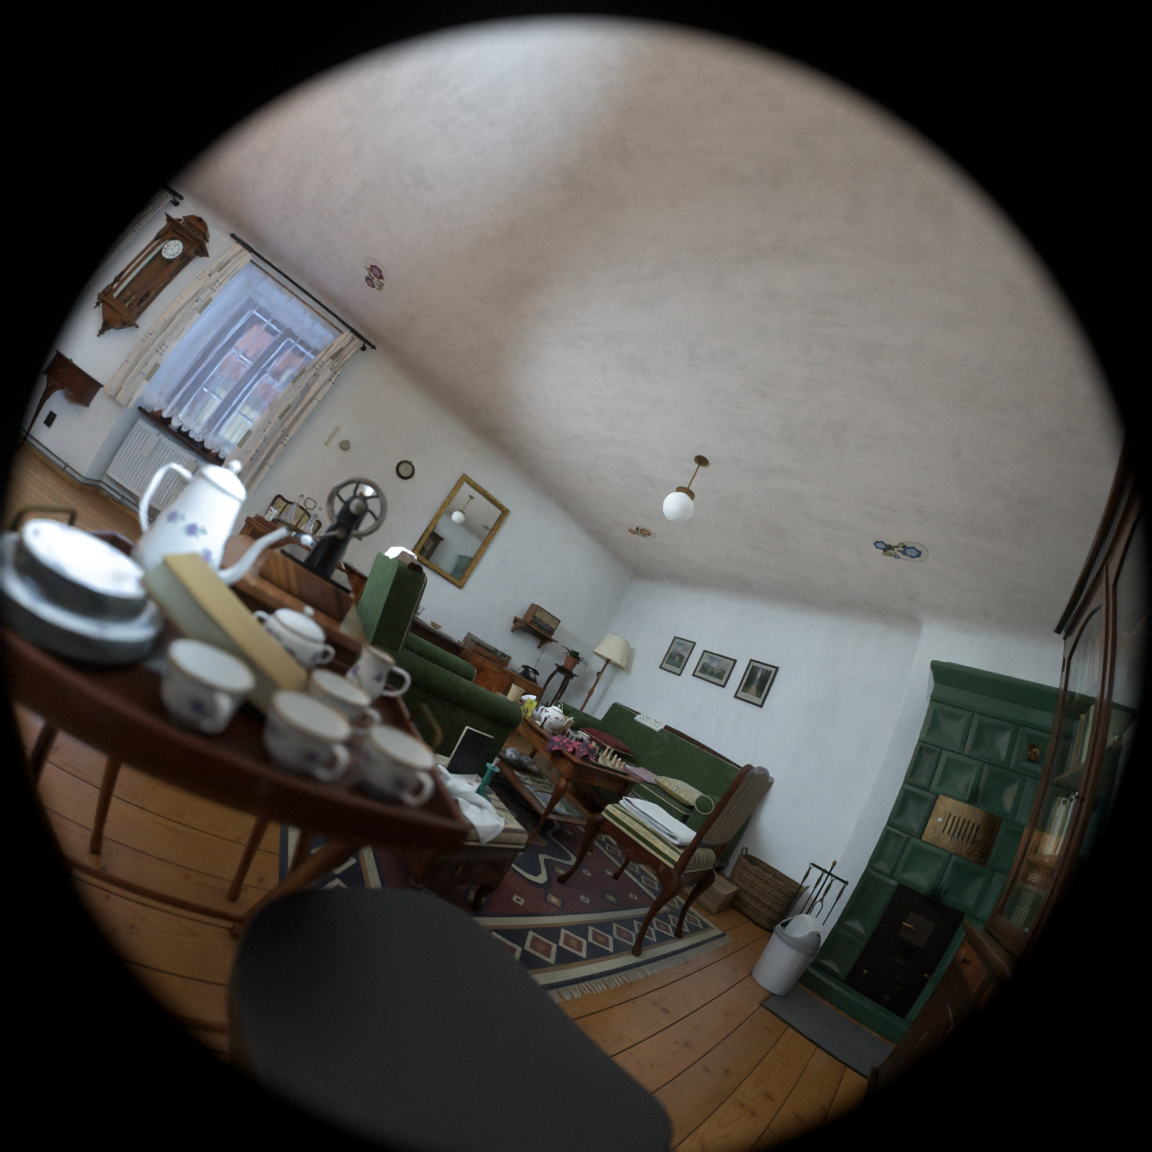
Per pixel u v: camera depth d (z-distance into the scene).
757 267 1.095
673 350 1.677
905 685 2.351
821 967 1.320
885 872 1.387
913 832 1.393
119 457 1.940
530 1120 0.187
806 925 1.299
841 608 2.916
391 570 1.439
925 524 1.646
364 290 2.210
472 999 0.315
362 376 2.874
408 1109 0.158
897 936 1.167
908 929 1.151
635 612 4.826
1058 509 0.999
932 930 1.073
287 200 1.511
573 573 4.536
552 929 1.158
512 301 1.841
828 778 2.443
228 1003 0.180
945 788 1.385
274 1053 0.147
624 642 4.276
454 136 1.000
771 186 0.805
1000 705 1.343
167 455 2.190
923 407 1.161
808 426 1.631
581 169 1.017
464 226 1.457
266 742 0.290
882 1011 0.999
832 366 1.283
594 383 2.191
